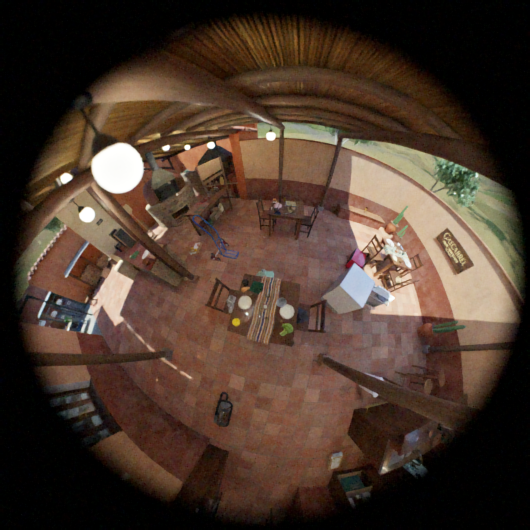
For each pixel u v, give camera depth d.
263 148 2.408
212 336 1.843
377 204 2.805
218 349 1.722
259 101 0.487
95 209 1.015
